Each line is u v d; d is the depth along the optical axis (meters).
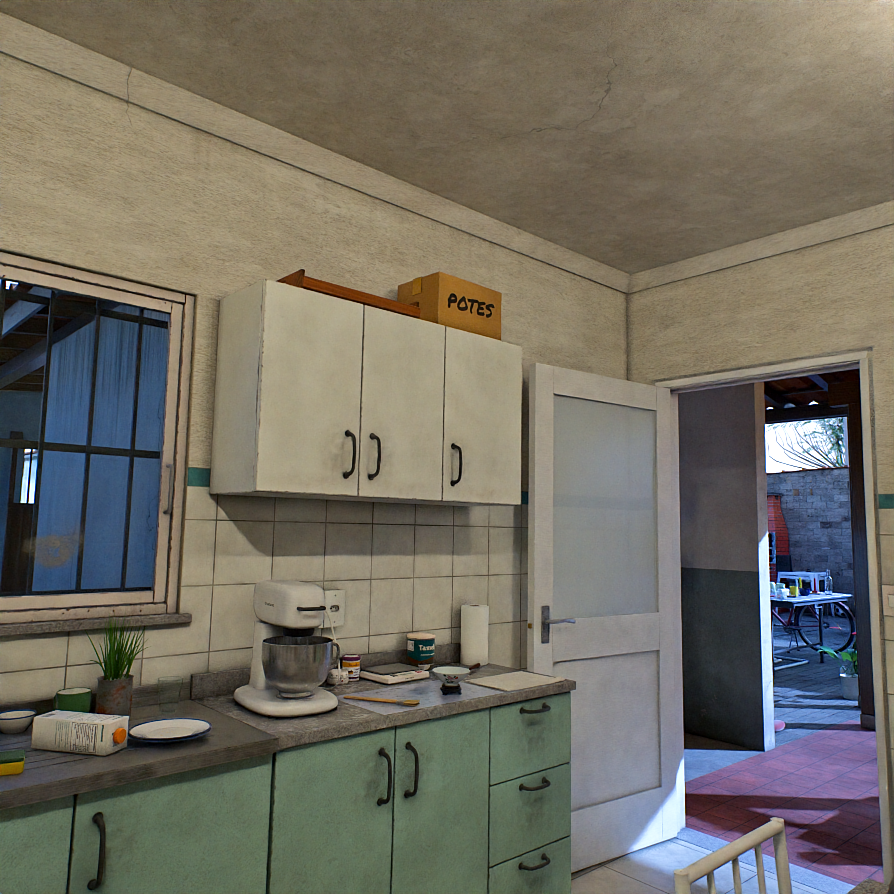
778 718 5.786
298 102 2.345
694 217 3.133
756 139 2.513
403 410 2.479
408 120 2.433
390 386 2.449
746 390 5.181
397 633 2.775
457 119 2.421
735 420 5.221
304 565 2.533
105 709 1.973
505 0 1.880
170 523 2.273
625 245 3.448
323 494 2.271
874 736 5.331
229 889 1.751
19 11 1.966
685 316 3.660
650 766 3.415
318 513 2.584
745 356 3.413
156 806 1.654
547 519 3.143
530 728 2.462
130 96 2.230
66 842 1.532
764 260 3.388
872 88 2.224
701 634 5.270
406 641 2.801
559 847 2.515
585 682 3.217
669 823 3.438
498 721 2.367
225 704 2.172
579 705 3.186
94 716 1.734
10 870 1.465
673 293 3.722
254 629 2.281
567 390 3.272
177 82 2.256
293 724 1.965
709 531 5.292
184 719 1.919
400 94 2.290
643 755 3.394
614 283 3.814
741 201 2.977
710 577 5.257
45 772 1.562
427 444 2.539
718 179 2.797
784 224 3.189
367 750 2.031
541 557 3.106
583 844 3.118
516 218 3.173
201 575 2.292
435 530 2.934
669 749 3.479
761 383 5.217
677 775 3.556
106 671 1.996
